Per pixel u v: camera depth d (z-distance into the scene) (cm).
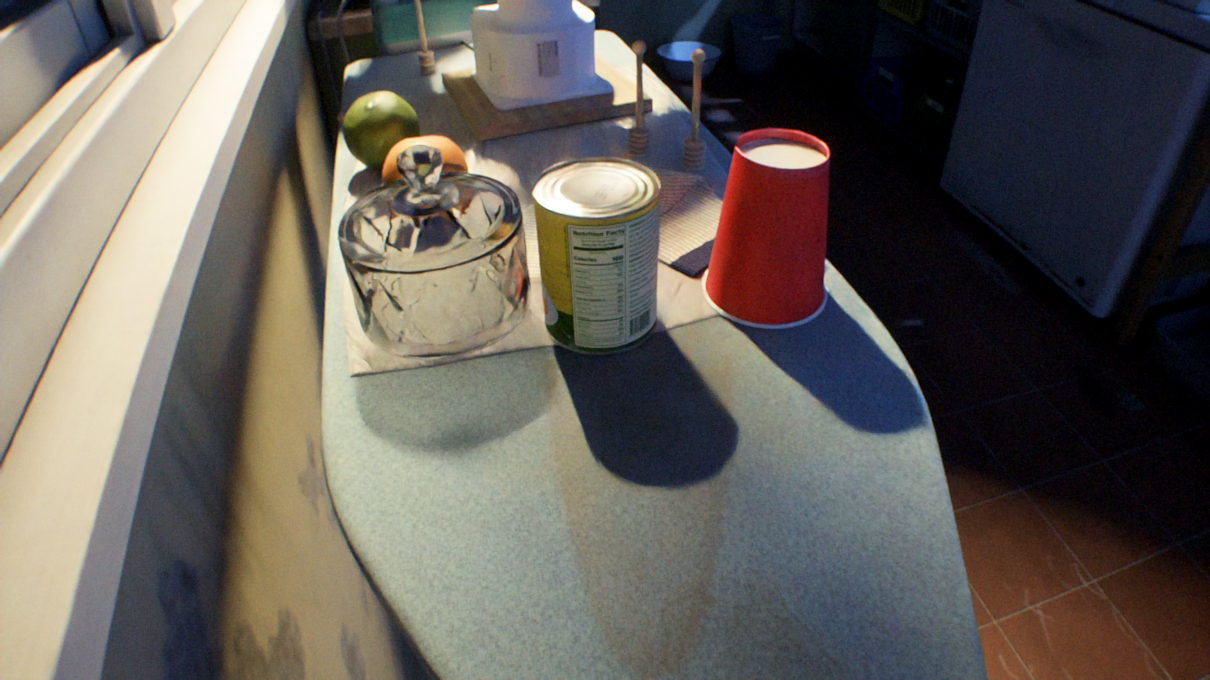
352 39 108.0
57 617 19.2
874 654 31.8
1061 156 187.8
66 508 22.3
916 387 45.5
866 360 47.2
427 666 32.3
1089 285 187.4
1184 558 133.7
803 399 44.5
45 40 36.6
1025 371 177.7
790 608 33.8
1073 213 188.1
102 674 24.0
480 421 43.2
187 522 35.3
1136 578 130.8
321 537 64.0
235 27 67.1
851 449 41.4
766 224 45.6
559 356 47.6
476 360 47.3
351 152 64.9
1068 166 186.1
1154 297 189.6
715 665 31.7
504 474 40.1
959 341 186.7
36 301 27.7
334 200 64.5
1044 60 185.1
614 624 33.3
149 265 33.7
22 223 27.6
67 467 23.7
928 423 43.1
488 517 37.9
